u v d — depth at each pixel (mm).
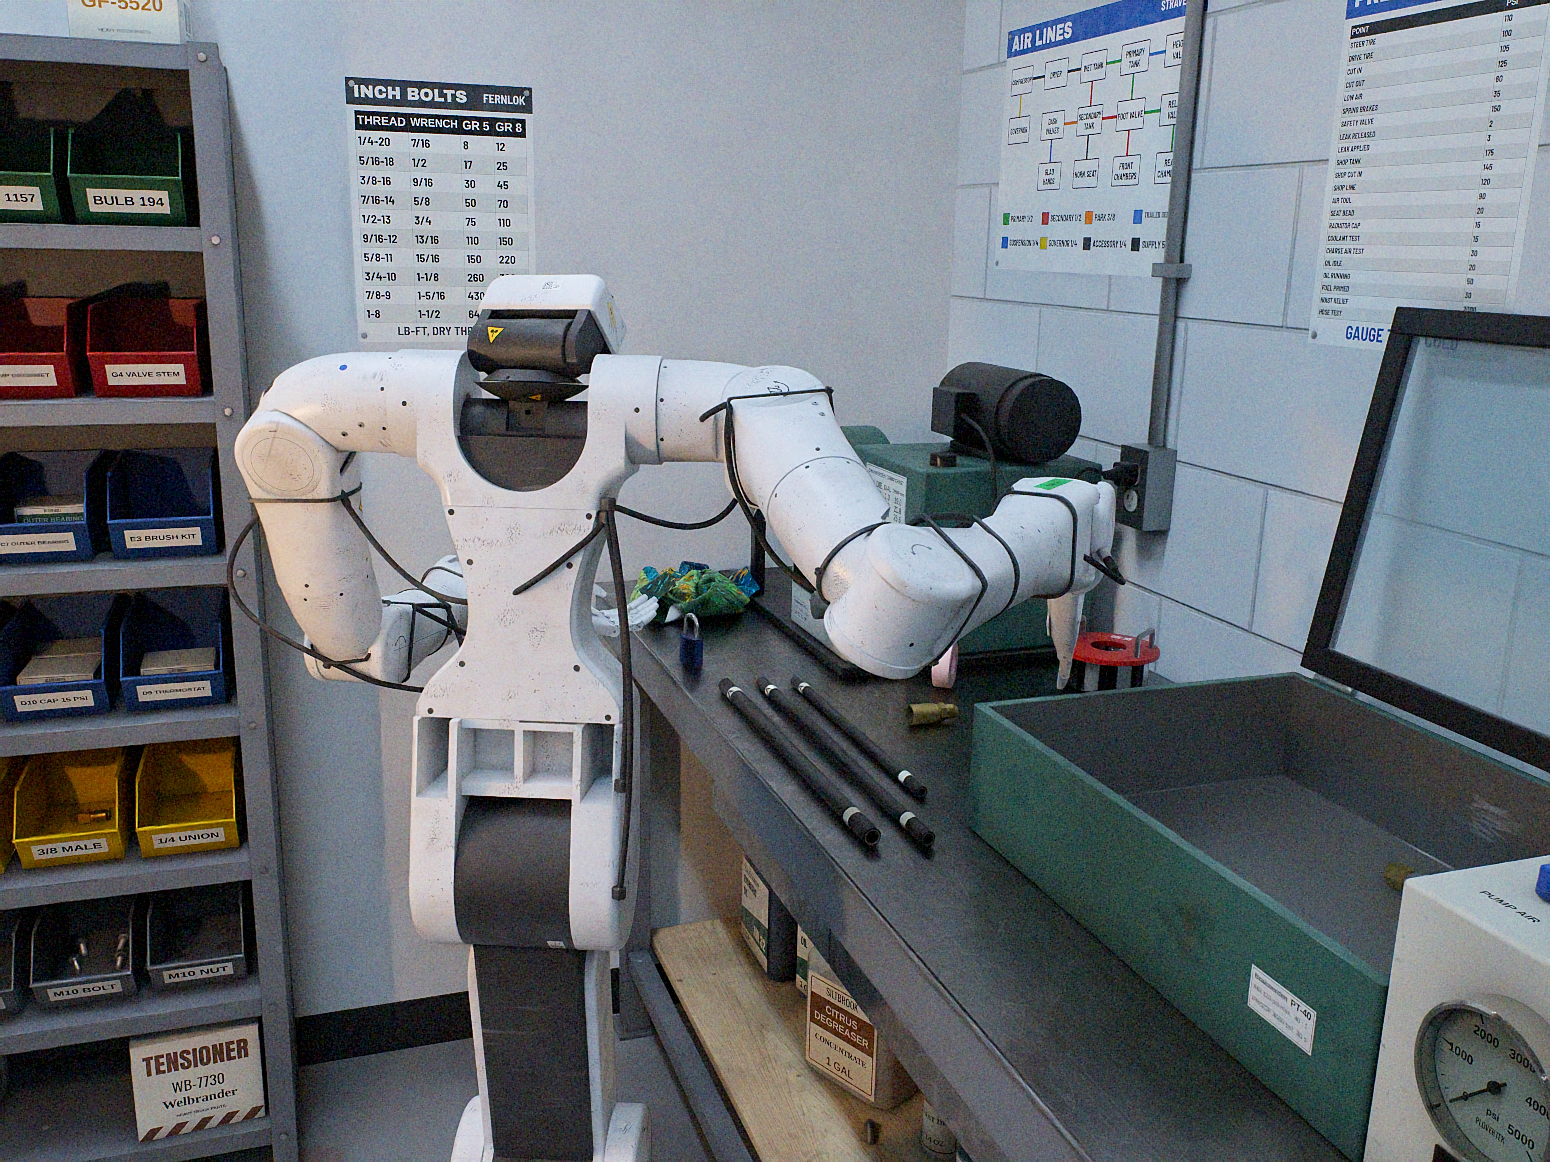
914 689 1920
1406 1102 887
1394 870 1307
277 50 2122
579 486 1235
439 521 2379
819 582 1051
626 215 2361
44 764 2233
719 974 2498
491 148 2261
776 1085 2172
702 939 2622
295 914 2460
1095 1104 997
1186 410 1930
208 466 2018
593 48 2277
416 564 2383
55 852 2032
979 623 1097
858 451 2157
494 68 2233
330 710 2394
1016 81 2320
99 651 2124
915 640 1015
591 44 2275
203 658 2100
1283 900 1283
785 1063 2231
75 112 2042
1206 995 1084
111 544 2064
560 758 1317
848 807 1463
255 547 2061
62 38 1750
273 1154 2206
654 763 2626
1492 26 1406
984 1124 1103
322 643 1394
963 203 2529
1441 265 1487
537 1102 1411
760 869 1885
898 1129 2071
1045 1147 1010
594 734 1318
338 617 1362
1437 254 1491
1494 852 1308
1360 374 1610
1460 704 1364
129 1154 2131
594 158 2320
